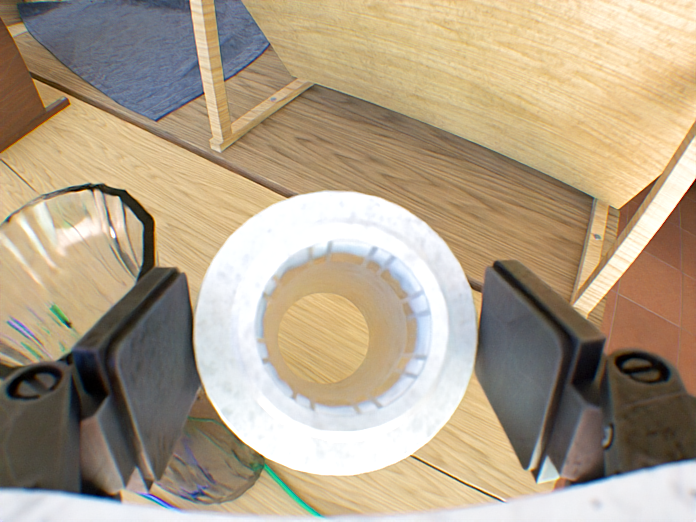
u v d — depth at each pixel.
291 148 0.453
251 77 0.553
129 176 0.416
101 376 0.055
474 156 0.464
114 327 0.061
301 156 0.445
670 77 0.204
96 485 0.052
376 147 0.462
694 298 1.336
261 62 0.583
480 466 0.256
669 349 1.193
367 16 0.325
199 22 0.332
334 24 0.361
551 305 0.069
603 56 0.226
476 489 0.250
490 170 0.450
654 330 1.241
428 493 0.244
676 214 1.641
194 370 0.093
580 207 0.423
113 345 0.058
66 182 0.407
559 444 0.061
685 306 1.310
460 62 0.326
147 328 0.069
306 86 0.530
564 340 0.060
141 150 0.444
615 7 0.184
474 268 0.363
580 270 0.357
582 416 0.055
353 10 0.325
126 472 0.057
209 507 0.229
